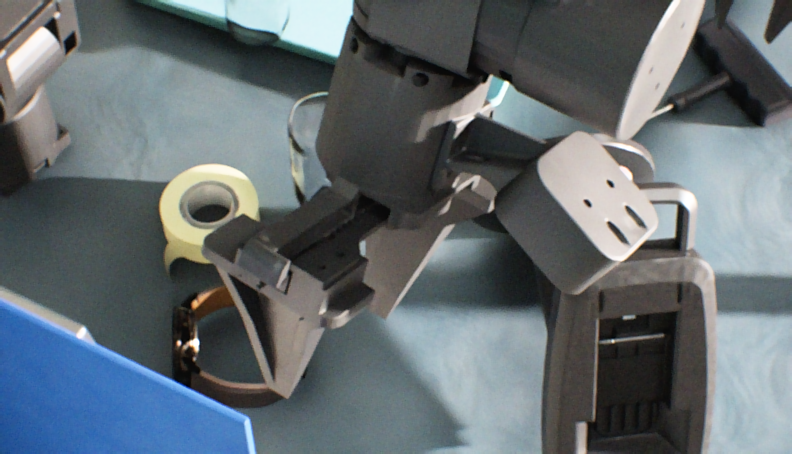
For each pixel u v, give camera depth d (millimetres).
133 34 925
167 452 509
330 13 931
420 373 796
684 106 889
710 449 774
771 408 788
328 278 512
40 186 859
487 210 611
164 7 925
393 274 641
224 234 541
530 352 804
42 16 748
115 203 854
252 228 549
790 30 936
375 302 650
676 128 891
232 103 896
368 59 524
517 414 783
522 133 534
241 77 907
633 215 536
